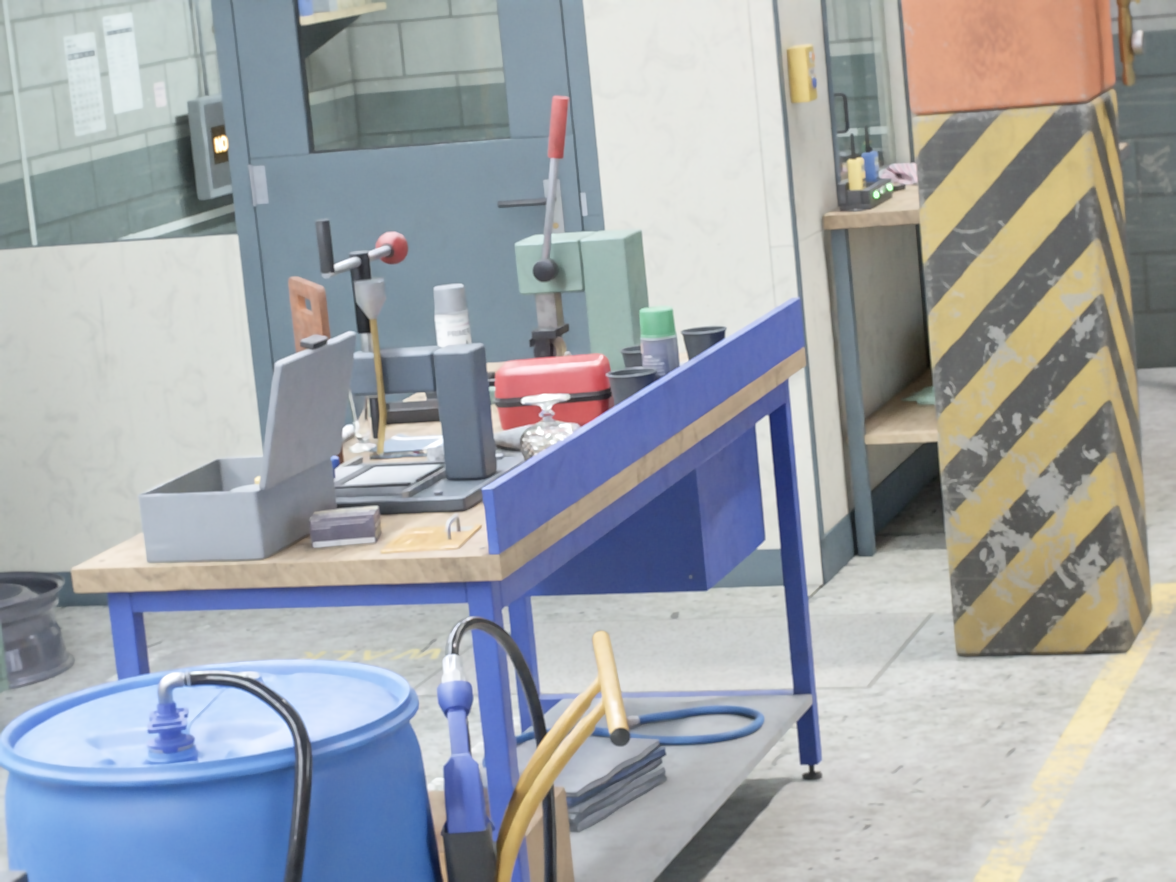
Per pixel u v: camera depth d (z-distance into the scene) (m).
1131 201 11.396
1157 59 11.281
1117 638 7.584
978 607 7.669
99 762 3.870
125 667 5.204
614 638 8.239
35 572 8.703
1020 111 7.431
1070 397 7.514
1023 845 6.231
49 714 4.148
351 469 5.581
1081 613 7.599
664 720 6.687
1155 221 11.384
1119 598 7.566
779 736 6.525
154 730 3.823
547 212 6.269
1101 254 7.452
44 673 8.421
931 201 7.527
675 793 6.154
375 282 5.440
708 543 6.346
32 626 8.414
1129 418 7.729
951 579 7.679
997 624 7.663
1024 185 7.457
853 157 8.761
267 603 5.110
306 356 5.096
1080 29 7.358
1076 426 7.522
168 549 5.128
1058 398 7.523
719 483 6.436
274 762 3.808
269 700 3.824
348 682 4.115
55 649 8.476
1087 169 7.408
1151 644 7.650
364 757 3.900
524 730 6.987
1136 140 11.353
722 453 6.465
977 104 7.455
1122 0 7.498
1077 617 7.603
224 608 5.133
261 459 5.380
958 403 7.595
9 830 3.971
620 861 5.765
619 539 6.360
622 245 6.283
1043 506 7.579
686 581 6.335
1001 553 7.629
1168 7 11.238
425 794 4.026
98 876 3.835
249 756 3.804
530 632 6.956
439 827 5.470
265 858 3.816
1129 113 11.343
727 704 6.764
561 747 3.991
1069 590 7.597
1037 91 7.409
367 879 3.886
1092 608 7.589
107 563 5.177
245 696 4.061
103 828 3.825
